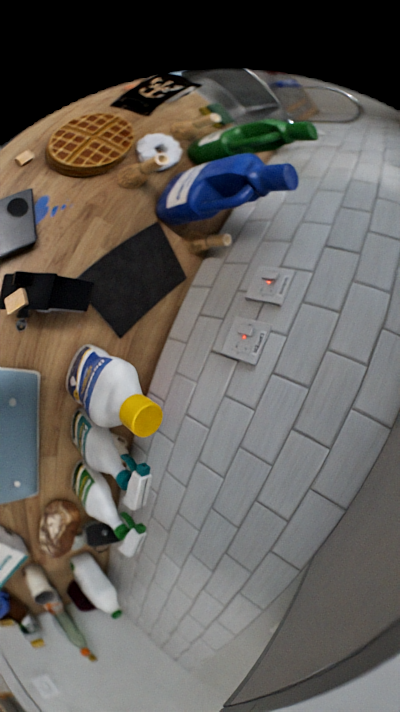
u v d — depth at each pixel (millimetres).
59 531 415
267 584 403
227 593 454
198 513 490
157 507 562
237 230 423
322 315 343
